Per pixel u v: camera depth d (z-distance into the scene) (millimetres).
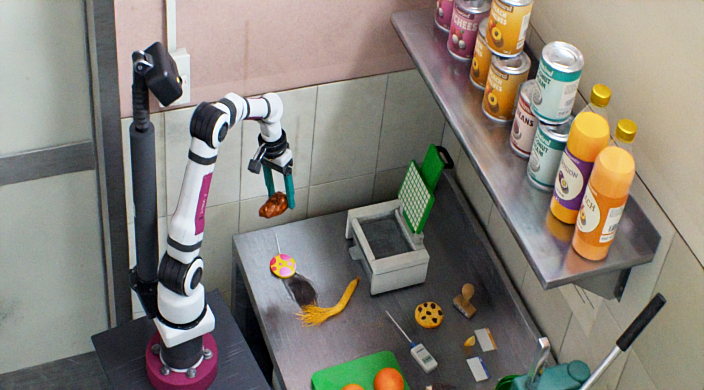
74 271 2878
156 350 2449
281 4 2455
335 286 2702
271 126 2450
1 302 2843
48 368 3066
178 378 2415
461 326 2668
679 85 1926
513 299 2611
